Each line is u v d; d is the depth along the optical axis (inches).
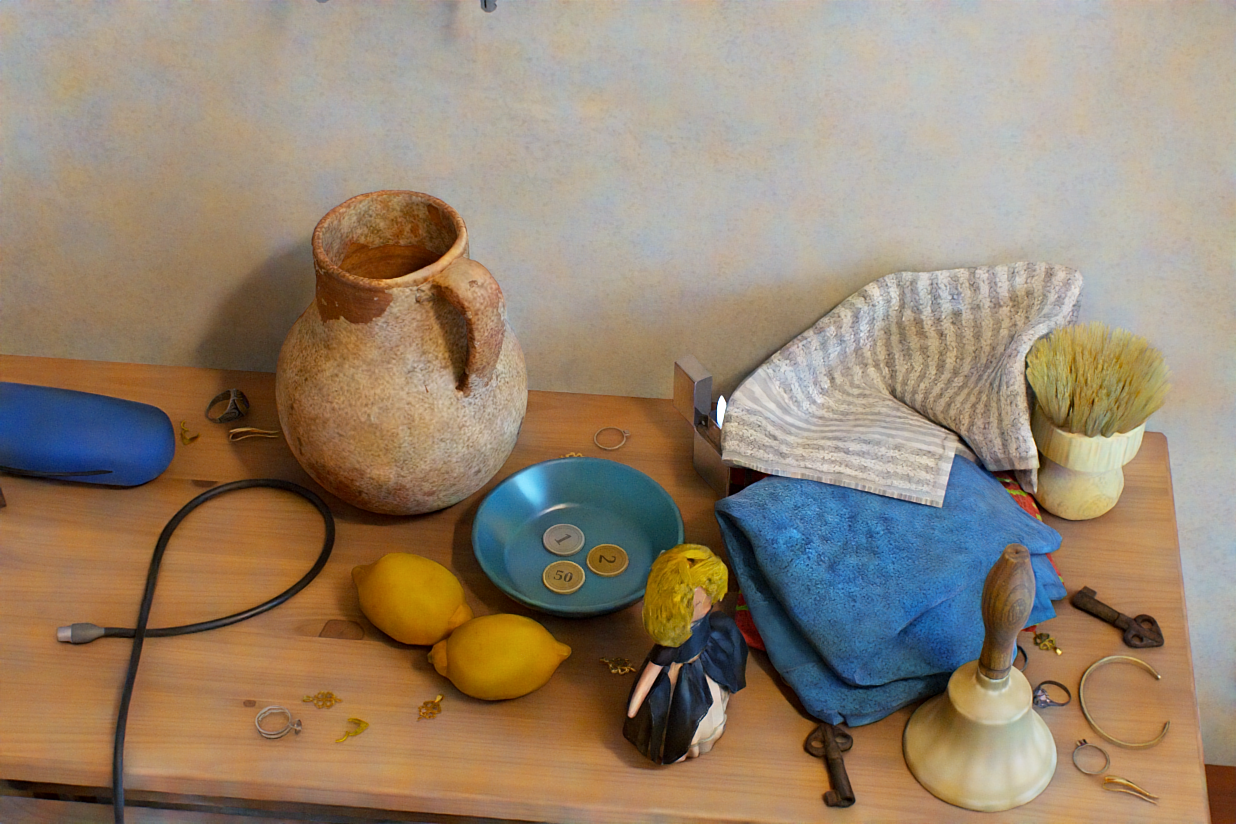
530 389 57.90
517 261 54.93
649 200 53.23
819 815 47.71
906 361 54.97
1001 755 47.44
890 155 51.66
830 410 53.86
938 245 53.37
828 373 54.14
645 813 47.87
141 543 53.11
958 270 53.21
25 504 53.99
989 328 53.54
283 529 53.45
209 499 54.13
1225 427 56.60
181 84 52.11
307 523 53.59
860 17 49.14
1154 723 49.48
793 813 47.74
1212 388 55.73
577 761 48.68
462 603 50.29
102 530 53.40
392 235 51.46
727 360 56.57
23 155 54.03
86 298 57.11
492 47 50.59
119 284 56.67
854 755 48.82
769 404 52.84
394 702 49.79
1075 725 49.43
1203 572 60.35
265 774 48.40
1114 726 49.41
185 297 56.77
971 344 53.88
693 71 50.54
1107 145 50.91
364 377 49.93
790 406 53.28
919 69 49.94
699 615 46.05
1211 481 57.96
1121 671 50.51
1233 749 65.42
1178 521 59.09
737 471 53.49
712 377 53.30
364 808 60.07
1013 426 51.40
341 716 49.51
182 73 51.89
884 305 53.61
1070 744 49.06
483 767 48.55
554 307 55.86
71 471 53.59
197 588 52.13
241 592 52.05
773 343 56.03
